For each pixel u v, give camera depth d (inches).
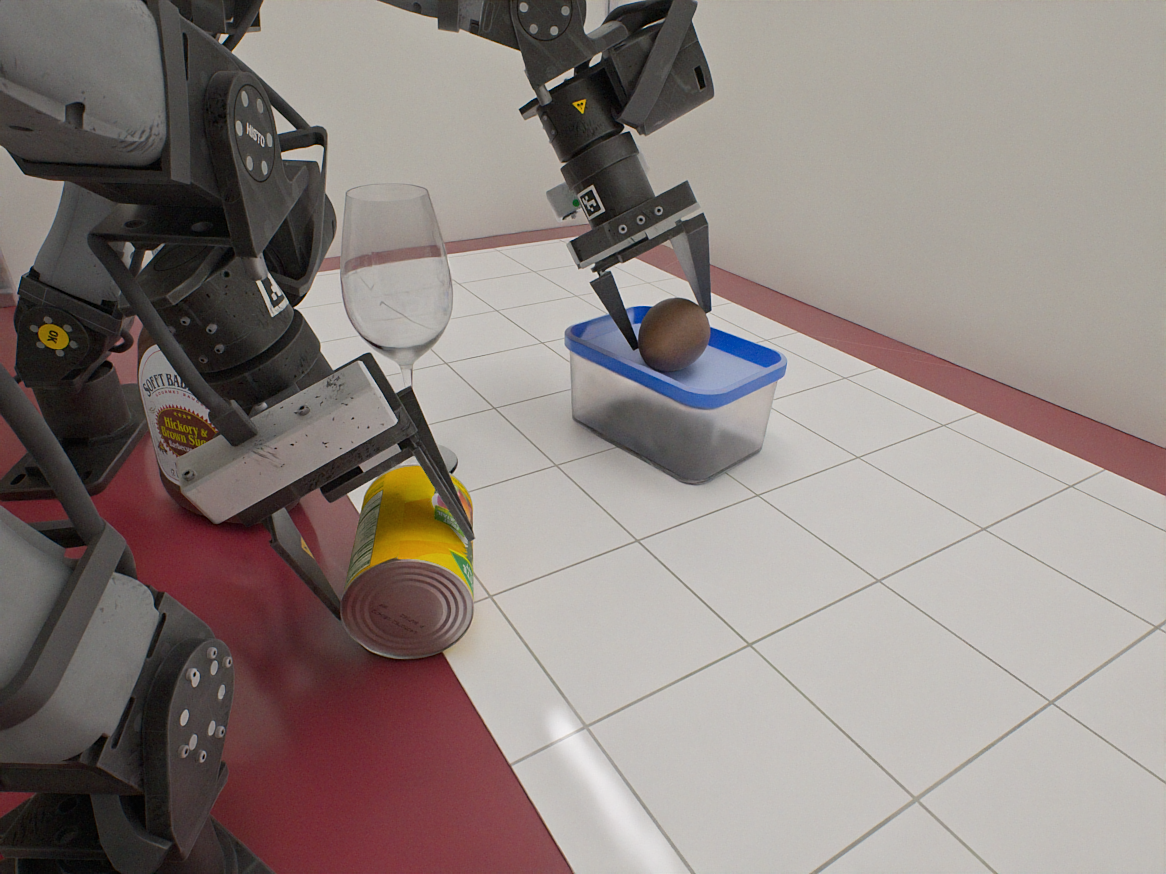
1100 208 27.51
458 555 17.46
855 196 36.15
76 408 24.50
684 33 20.57
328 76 41.12
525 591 19.97
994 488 24.92
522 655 18.01
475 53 44.66
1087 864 14.02
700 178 45.08
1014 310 31.03
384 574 16.49
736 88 40.91
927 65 31.64
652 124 22.08
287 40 39.39
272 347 14.35
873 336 36.56
